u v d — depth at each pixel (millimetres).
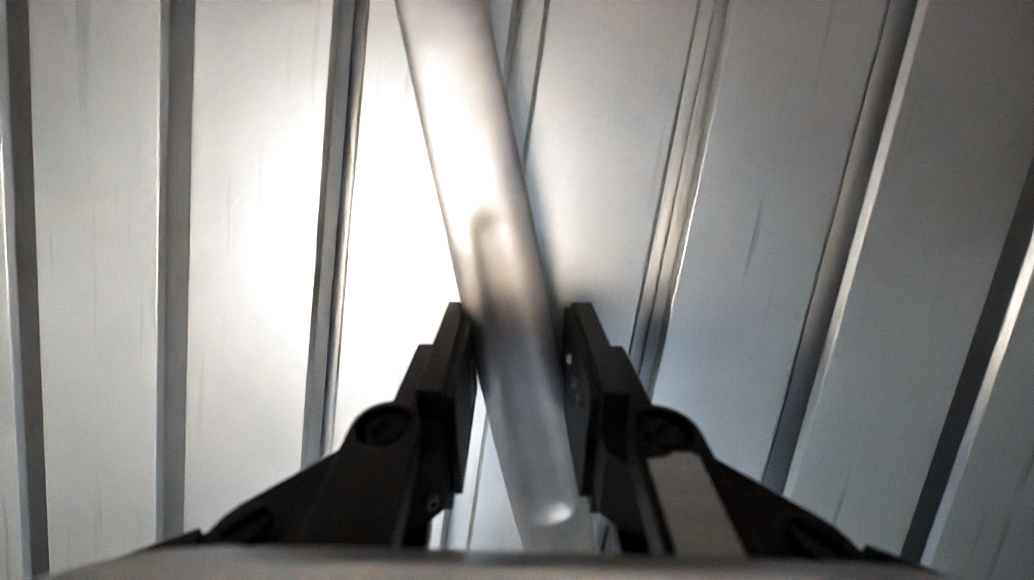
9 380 127
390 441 60
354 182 114
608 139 109
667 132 108
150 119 113
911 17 104
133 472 130
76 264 120
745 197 110
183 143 121
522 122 121
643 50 105
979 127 105
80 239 119
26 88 119
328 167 115
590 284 115
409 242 115
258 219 116
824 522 52
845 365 116
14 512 134
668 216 123
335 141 117
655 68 106
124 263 120
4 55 113
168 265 122
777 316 114
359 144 112
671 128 108
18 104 118
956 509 121
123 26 110
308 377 123
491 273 92
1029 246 110
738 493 56
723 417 120
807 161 108
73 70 112
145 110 113
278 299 120
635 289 115
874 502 122
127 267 120
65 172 116
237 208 116
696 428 61
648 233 112
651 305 128
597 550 141
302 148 113
